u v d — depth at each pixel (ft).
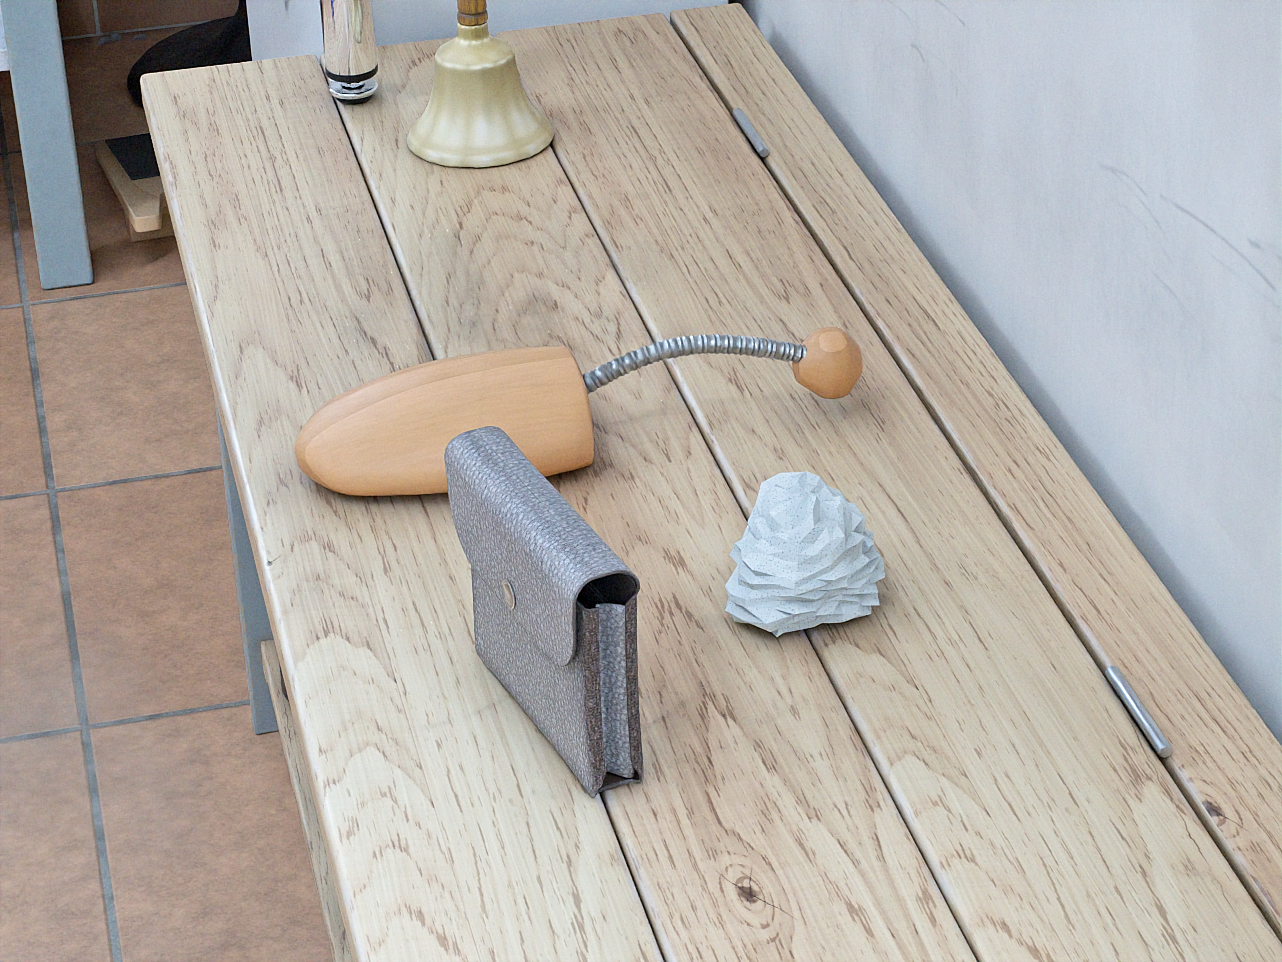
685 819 3.908
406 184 5.605
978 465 4.657
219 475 7.835
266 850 6.461
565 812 3.930
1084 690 4.127
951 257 5.369
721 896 3.770
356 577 4.438
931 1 5.268
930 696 4.127
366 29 5.853
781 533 4.220
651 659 4.228
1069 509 4.535
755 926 3.717
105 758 6.771
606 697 3.924
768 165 5.657
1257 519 4.161
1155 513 4.547
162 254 8.965
